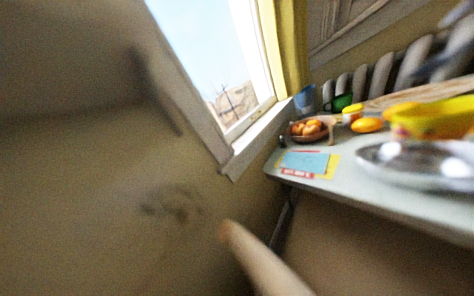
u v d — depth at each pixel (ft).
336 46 2.604
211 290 1.557
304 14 2.055
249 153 1.884
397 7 2.195
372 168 1.106
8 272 0.784
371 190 1.103
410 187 1.026
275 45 1.965
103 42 0.459
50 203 0.803
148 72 0.576
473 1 0.927
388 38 2.361
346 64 2.695
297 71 2.074
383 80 2.213
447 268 1.290
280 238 2.762
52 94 0.609
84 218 0.868
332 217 1.703
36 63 0.469
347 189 1.167
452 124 1.053
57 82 0.555
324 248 1.521
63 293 0.879
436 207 0.945
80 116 0.833
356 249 1.464
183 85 1.146
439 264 1.306
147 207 1.050
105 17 0.407
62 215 0.827
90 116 0.852
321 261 1.463
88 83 0.603
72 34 0.417
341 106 2.232
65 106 0.715
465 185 0.926
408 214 0.953
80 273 0.898
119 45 0.486
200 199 1.377
